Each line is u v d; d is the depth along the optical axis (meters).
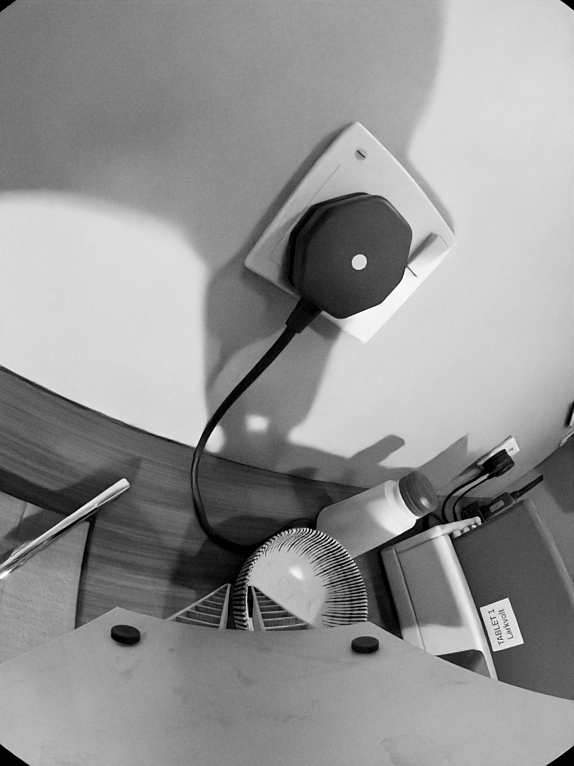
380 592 0.186
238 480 0.202
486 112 0.055
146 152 0.066
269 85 0.055
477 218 0.098
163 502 0.147
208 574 0.128
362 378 0.171
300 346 0.146
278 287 0.120
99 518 0.110
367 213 0.072
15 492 0.080
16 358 0.114
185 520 0.148
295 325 0.106
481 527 0.166
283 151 0.077
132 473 0.147
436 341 0.156
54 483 0.103
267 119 0.066
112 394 0.151
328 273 0.086
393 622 0.161
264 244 0.097
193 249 0.101
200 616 0.063
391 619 0.163
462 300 0.135
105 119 0.050
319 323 0.137
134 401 0.158
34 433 0.110
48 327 0.108
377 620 0.157
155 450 0.172
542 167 0.068
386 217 0.073
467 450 0.306
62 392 0.142
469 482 0.367
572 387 0.266
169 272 0.106
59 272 0.090
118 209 0.080
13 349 0.109
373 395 0.185
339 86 0.056
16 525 0.068
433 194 0.091
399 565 0.195
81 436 0.136
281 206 0.090
